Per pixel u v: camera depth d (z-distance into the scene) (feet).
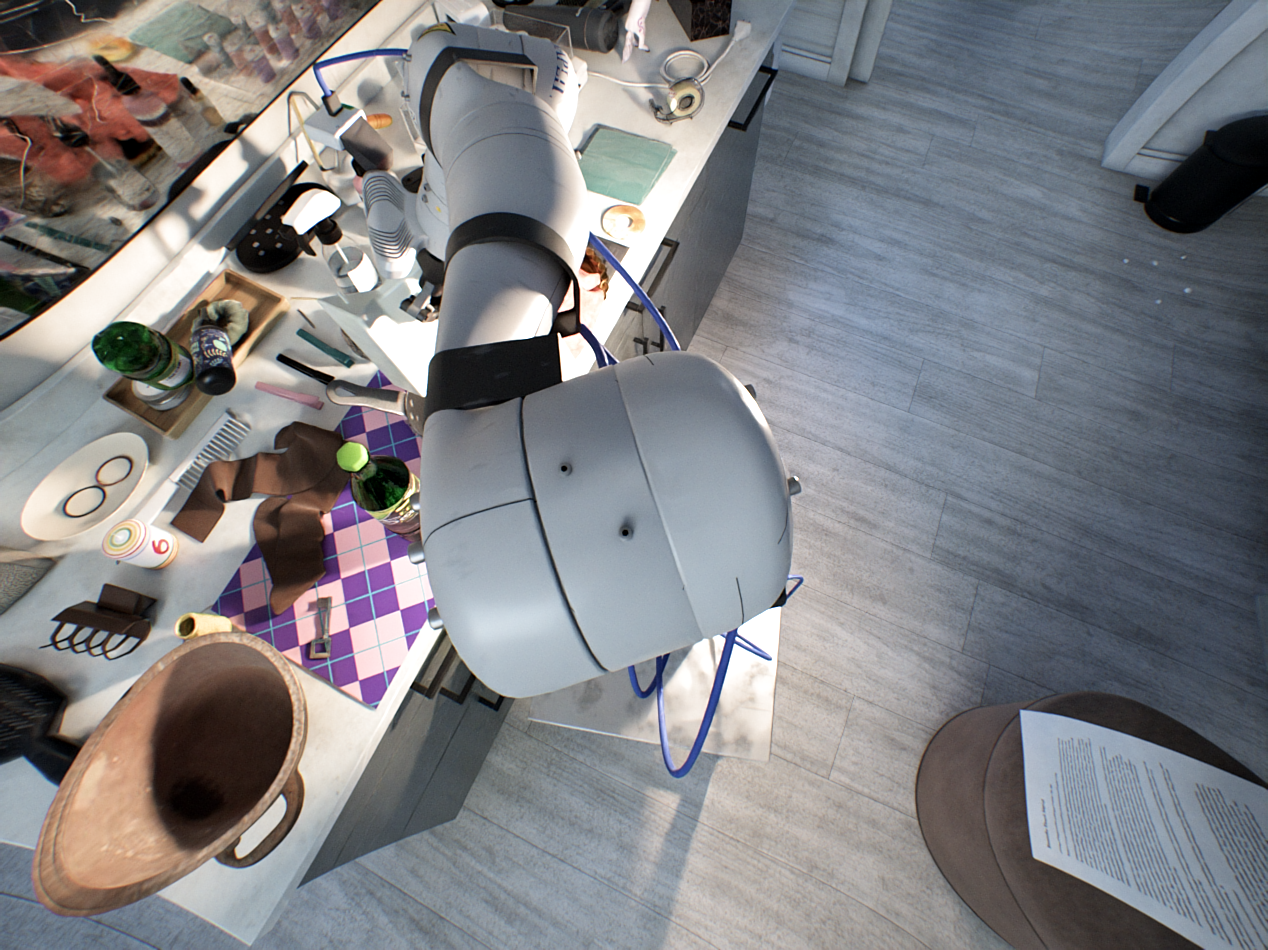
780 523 0.576
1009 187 7.381
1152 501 5.633
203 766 2.326
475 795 4.711
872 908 4.350
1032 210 7.217
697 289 5.457
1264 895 3.306
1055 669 5.019
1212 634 5.134
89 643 2.449
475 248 0.864
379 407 2.628
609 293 3.303
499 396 0.678
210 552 2.718
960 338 6.447
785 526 0.584
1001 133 7.800
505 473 0.578
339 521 2.766
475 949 4.293
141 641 2.540
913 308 6.621
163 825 2.181
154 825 2.176
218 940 4.412
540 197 0.940
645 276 3.839
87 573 2.686
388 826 3.143
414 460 2.889
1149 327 6.477
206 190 3.255
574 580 0.555
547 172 0.971
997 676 5.011
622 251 3.420
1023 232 7.068
